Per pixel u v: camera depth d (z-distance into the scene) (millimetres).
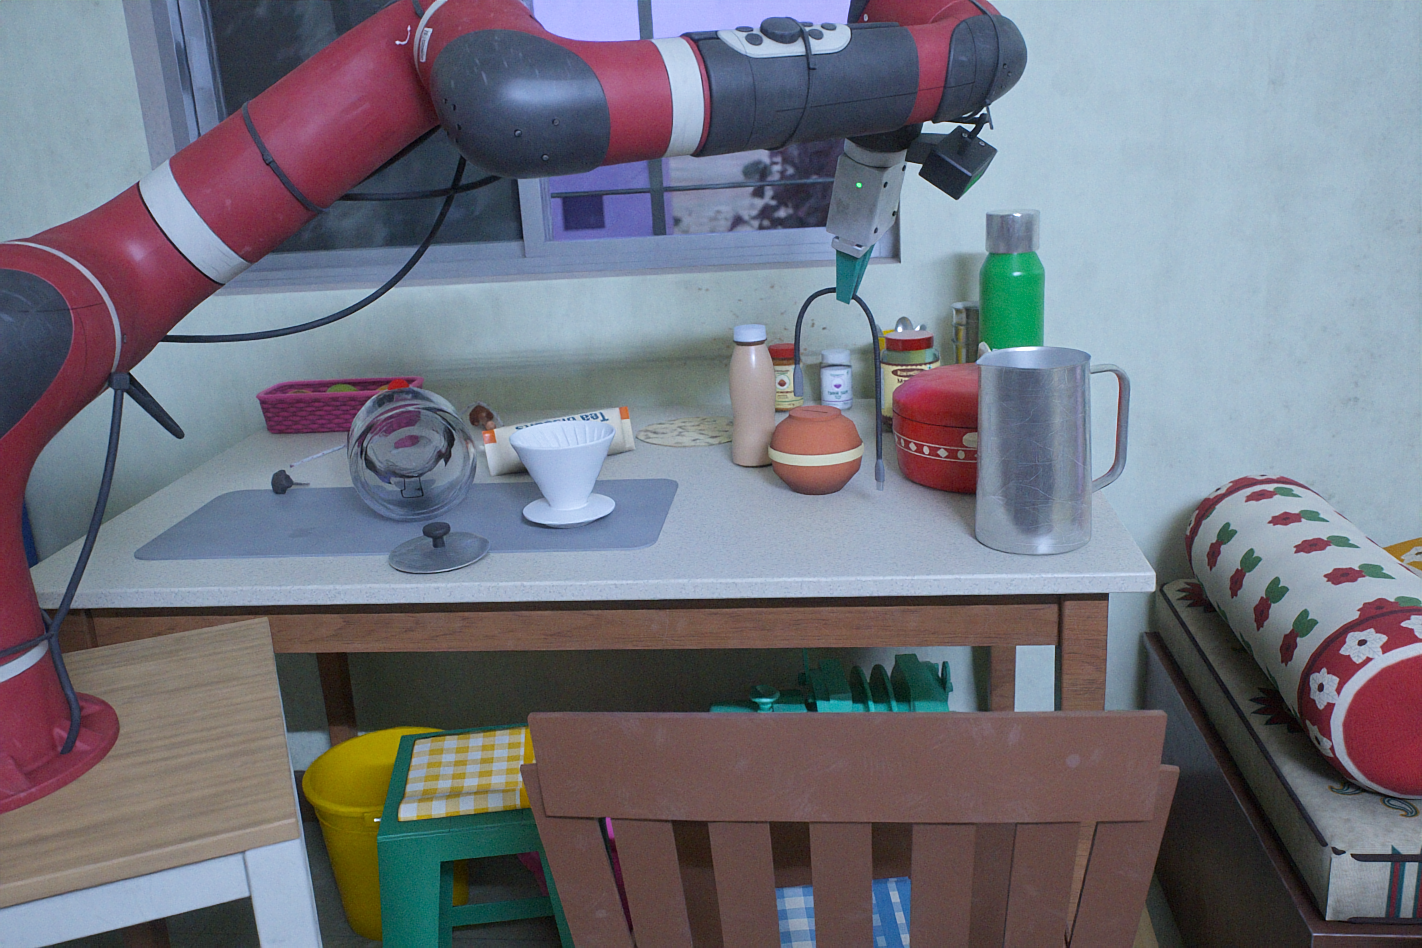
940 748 873
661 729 897
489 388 2053
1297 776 1412
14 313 869
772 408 1633
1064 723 867
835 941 978
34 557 2177
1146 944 1820
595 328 2004
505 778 1514
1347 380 1895
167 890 865
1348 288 1856
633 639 1359
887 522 1408
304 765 2301
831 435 1480
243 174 1031
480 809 1447
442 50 953
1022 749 870
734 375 1618
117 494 2185
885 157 1243
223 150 1032
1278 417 1922
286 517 1556
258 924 892
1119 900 945
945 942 970
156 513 1619
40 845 870
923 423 1478
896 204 1319
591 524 1456
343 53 1033
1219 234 1855
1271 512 1676
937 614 1312
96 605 1367
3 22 1969
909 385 1530
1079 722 868
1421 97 1771
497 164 936
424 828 1432
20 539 938
